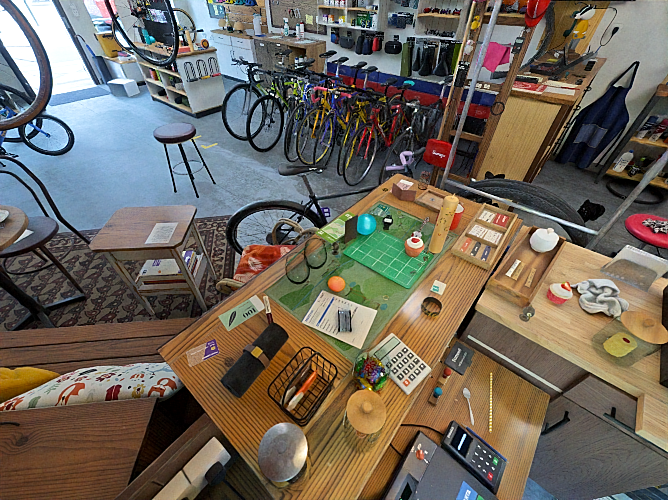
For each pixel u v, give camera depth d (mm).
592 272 1123
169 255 1700
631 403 841
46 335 1492
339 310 989
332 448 706
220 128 4508
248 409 768
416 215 1374
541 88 2239
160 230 1698
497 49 2137
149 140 4181
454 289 1056
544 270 1119
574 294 1047
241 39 5533
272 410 766
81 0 5440
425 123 2575
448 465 803
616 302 974
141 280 1949
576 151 3539
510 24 2029
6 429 963
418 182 1587
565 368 943
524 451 893
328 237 1251
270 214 2934
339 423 744
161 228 1712
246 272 1741
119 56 5757
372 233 1275
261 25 5597
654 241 1929
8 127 1365
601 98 3158
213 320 961
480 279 1090
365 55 4610
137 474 905
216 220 2853
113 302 2152
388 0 3960
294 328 940
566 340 918
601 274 1116
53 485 860
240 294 1038
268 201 1873
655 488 1006
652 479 932
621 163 3175
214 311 986
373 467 680
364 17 4238
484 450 850
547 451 1178
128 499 567
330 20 4431
